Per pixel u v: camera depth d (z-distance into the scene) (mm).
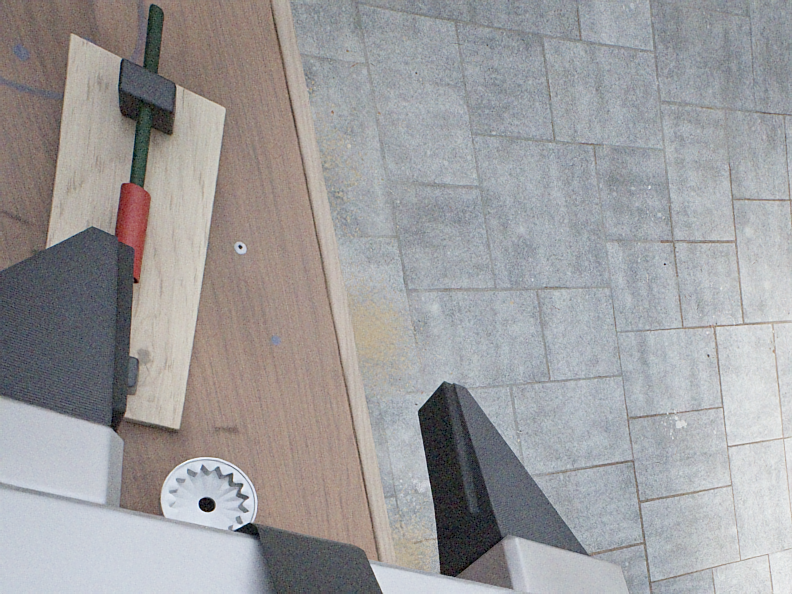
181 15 389
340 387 434
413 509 1408
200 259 385
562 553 107
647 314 1642
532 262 1501
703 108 1682
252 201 407
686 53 1651
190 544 57
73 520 52
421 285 1393
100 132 364
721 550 1780
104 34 374
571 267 1544
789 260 1832
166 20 386
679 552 1720
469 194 1430
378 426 1367
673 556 1712
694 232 1691
